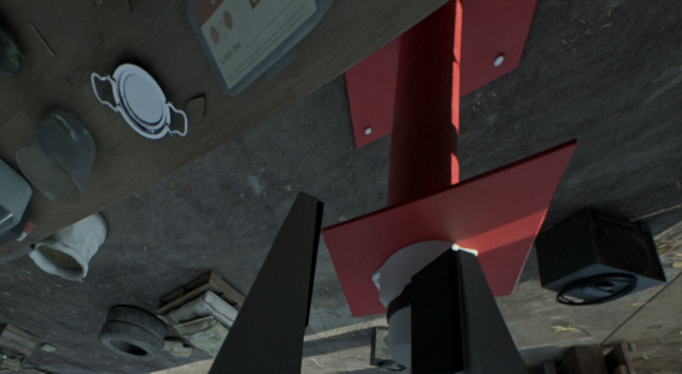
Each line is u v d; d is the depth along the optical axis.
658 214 1.365
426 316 0.071
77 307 3.117
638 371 2.414
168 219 1.775
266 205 1.562
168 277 2.311
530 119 1.116
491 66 1.005
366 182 1.369
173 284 2.386
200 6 0.349
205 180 1.500
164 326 3.144
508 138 1.166
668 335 2.018
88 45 0.457
